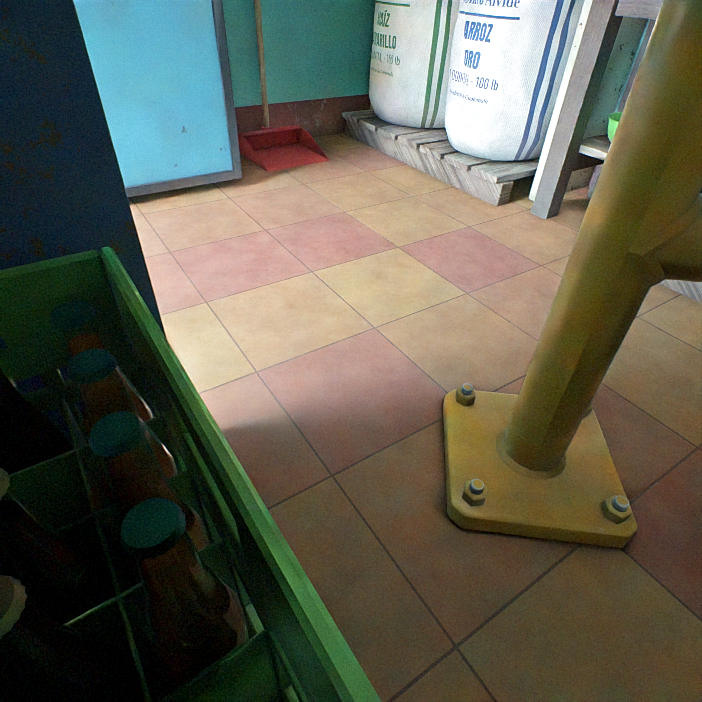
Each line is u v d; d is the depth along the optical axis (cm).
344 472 65.1
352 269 108.9
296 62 171.6
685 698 46.0
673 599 53.4
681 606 52.8
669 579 55.2
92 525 34.6
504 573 55.0
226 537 31.9
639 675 47.4
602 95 136.2
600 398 78.5
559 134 123.5
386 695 45.3
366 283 104.3
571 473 62.4
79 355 31.6
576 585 54.2
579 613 51.8
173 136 128.3
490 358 85.6
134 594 30.5
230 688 30.1
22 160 38.6
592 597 53.2
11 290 35.8
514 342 89.6
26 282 36.0
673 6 32.5
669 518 61.4
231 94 129.5
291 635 20.5
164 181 132.8
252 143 172.4
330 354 84.8
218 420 71.6
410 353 85.9
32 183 39.8
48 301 37.7
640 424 74.3
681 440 72.0
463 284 105.5
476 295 102.1
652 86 35.0
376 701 15.5
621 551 57.6
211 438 23.6
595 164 136.9
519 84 130.8
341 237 121.5
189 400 25.6
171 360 28.1
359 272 107.9
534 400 55.9
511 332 92.1
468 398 70.2
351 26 175.5
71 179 41.2
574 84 116.0
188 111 127.0
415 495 62.7
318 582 53.4
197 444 25.8
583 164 133.6
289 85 174.7
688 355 88.5
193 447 31.5
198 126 130.5
